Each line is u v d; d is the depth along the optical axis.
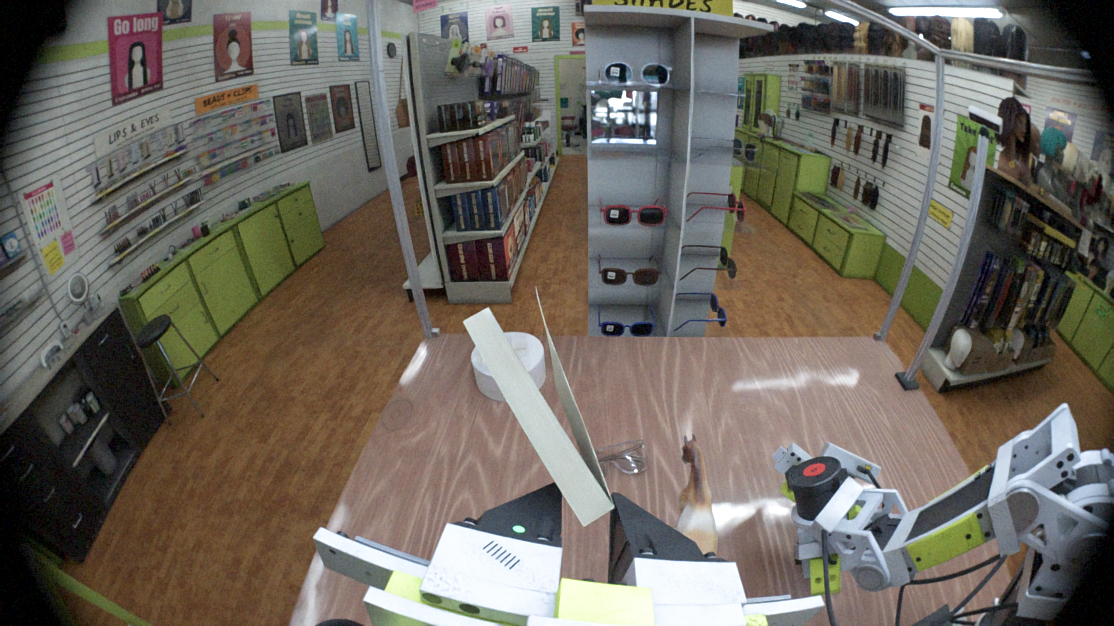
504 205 2.615
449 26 6.217
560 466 0.148
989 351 1.380
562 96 10.071
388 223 4.440
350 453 1.602
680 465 0.611
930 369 1.727
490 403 0.756
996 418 1.291
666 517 0.531
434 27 6.220
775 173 4.051
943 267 1.908
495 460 0.638
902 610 0.288
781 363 0.811
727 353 0.855
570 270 3.089
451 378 0.821
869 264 2.802
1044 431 0.101
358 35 4.336
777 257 3.245
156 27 1.065
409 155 6.759
